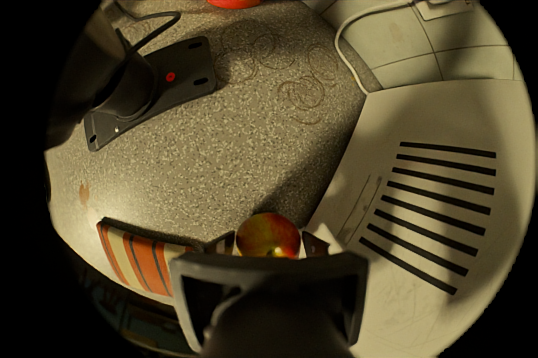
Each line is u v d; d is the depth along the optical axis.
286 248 0.121
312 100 0.181
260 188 0.167
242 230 0.130
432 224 0.070
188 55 0.099
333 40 0.184
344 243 0.130
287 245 0.122
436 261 0.051
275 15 0.137
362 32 0.162
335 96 0.198
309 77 0.175
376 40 0.161
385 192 0.122
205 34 0.107
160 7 0.062
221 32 0.115
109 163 0.077
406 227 0.088
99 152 0.067
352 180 0.165
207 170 0.137
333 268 0.051
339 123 0.207
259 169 0.163
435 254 0.056
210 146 0.136
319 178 0.203
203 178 0.136
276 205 0.179
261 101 0.153
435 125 0.097
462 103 0.070
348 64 0.195
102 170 0.071
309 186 0.198
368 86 0.232
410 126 0.125
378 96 0.187
